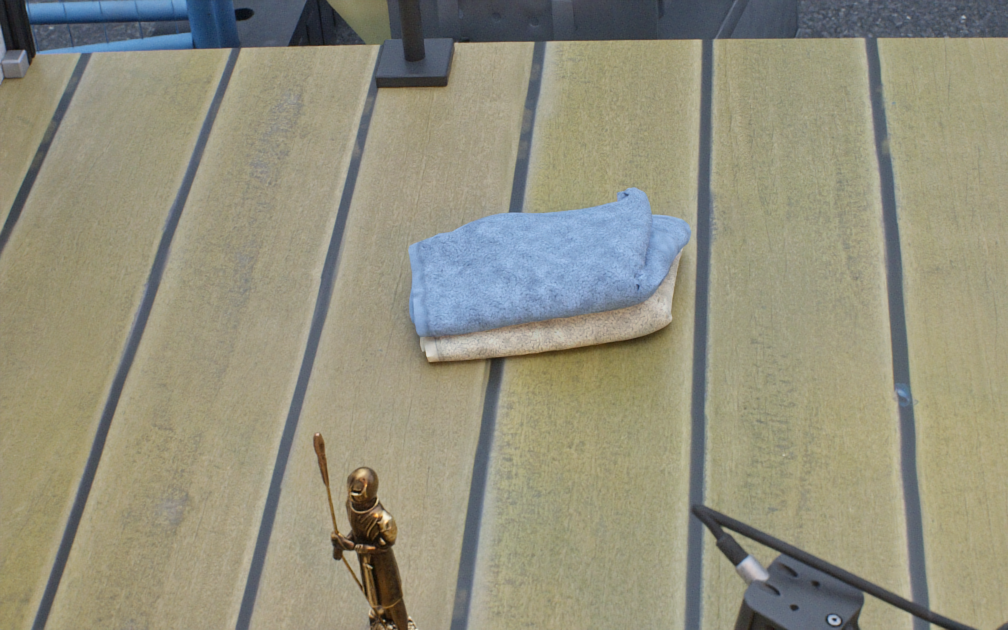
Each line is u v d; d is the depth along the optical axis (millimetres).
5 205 1710
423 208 1664
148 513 1415
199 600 1348
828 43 1812
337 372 1516
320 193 1690
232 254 1635
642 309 1504
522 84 1794
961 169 1656
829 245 1591
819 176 1661
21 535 1406
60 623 1339
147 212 1687
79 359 1548
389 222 1653
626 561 1350
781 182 1658
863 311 1528
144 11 3221
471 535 1378
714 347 1508
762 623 987
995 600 1298
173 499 1424
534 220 1537
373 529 1234
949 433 1420
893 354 1488
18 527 1412
